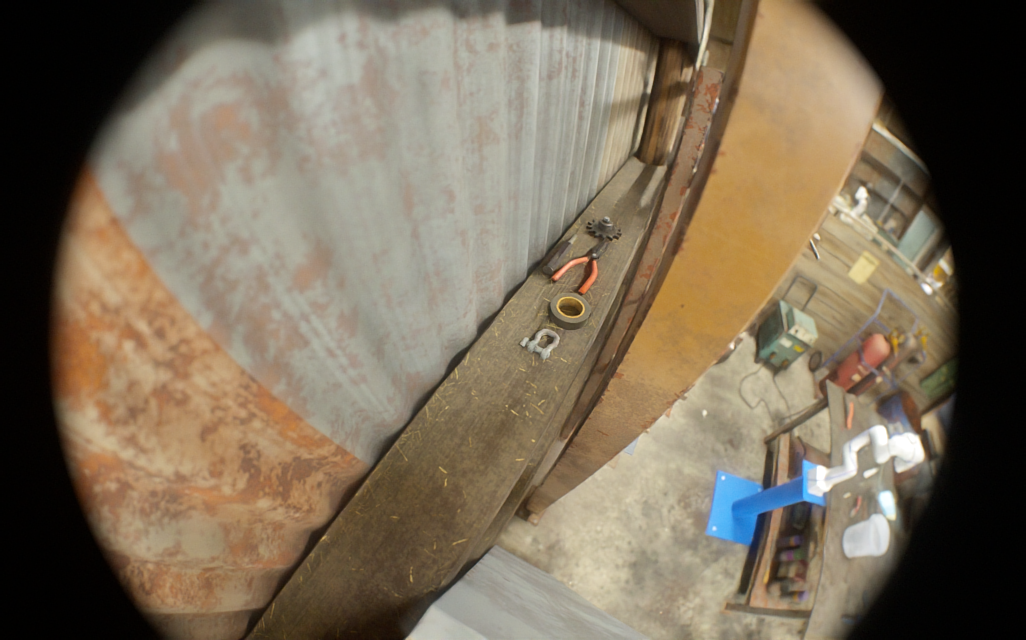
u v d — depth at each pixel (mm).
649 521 1582
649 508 1633
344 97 126
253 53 72
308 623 195
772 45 73
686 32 389
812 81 71
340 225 184
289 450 213
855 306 1652
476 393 377
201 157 81
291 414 189
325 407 236
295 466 228
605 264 533
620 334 1022
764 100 98
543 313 458
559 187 493
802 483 1007
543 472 1815
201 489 128
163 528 99
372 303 247
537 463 888
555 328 441
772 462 1712
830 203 108
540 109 329
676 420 1999
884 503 698
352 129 143
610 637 287
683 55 570
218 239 112
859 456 928
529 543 1544
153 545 86
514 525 1613
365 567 245
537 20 208
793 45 65
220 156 87
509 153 325
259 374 155
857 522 716
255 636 167
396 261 232
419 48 147
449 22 145
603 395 391
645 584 1338
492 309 466
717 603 1175
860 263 1431
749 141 120
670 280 224
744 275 180
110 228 51
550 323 446
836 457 961
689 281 213
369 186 176
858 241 1357
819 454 1475
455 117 206
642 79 664
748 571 1260
